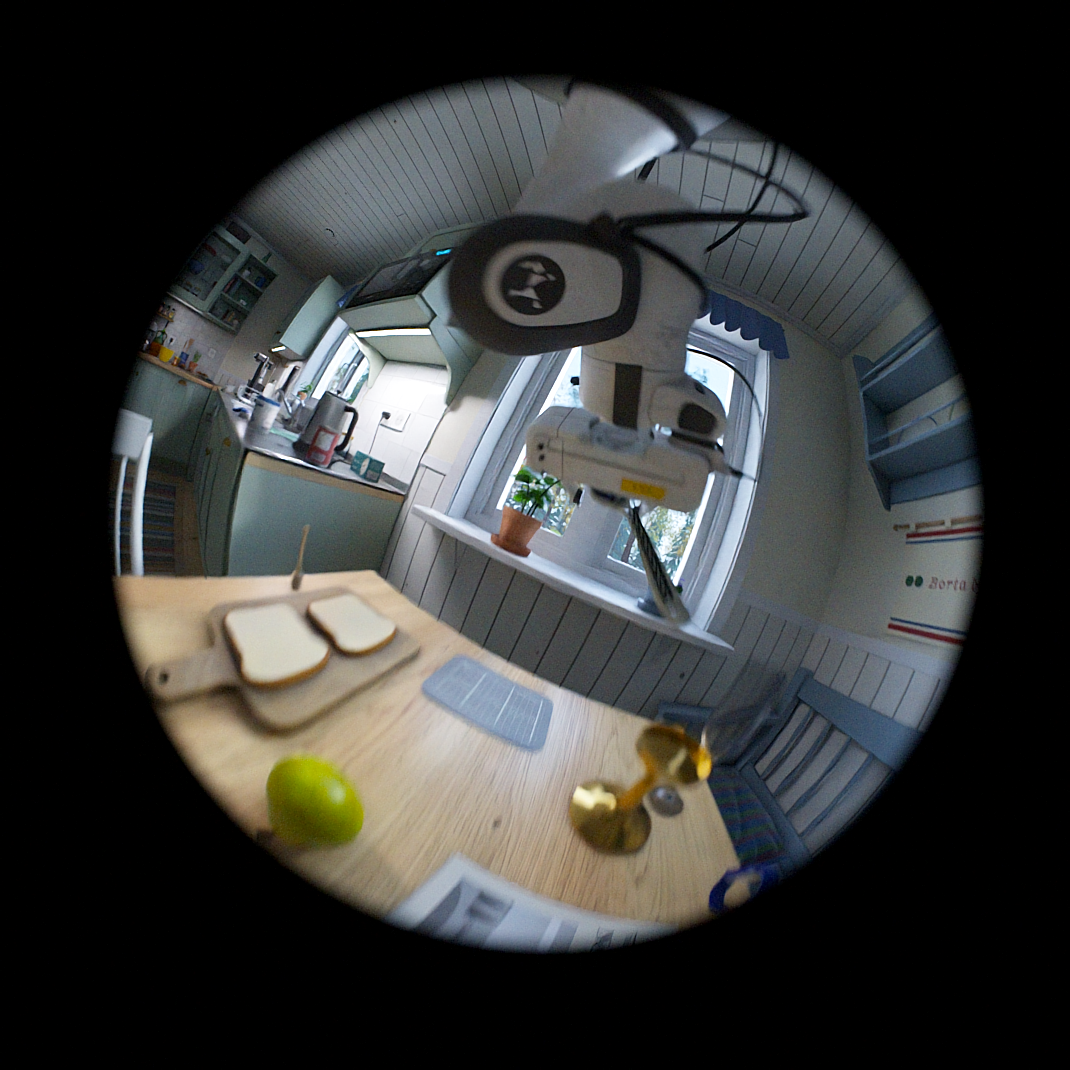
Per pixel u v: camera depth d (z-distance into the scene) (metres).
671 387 0.151
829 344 0.584
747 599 0.619
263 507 0.367
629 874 0.064
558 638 0.723
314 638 0.194
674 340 0.132
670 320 0.119
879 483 0.351
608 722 0.324
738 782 0.308
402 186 0.505
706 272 0.731
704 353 0.175
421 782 0.129
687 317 0.118
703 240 0.080
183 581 0.093
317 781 0.053
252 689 0.090
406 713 0.205
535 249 0.077
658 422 0.172
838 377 0.588
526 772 0.188
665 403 0.160
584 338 0.122
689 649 0.643
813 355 0.627
